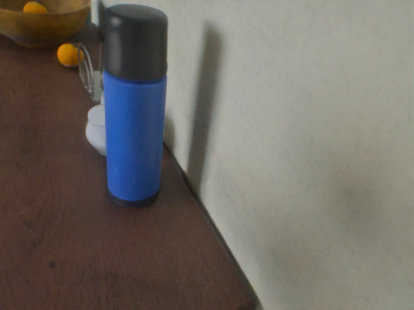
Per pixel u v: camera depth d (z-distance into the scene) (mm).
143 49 364
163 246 447
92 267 407
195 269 425
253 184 385
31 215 458
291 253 338
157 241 452
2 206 463
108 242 440
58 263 405
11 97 695
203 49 452
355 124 246
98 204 491
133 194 478
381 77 222
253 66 352
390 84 217
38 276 389
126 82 385
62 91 745
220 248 458
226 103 416
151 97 400
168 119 623
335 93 259
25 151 564
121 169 454
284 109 317
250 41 351
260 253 393
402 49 206
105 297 380
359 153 246
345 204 265
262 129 354
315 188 294
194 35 472
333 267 287
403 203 220
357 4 230
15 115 645
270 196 358
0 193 482
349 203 261
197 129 508
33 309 358
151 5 620
